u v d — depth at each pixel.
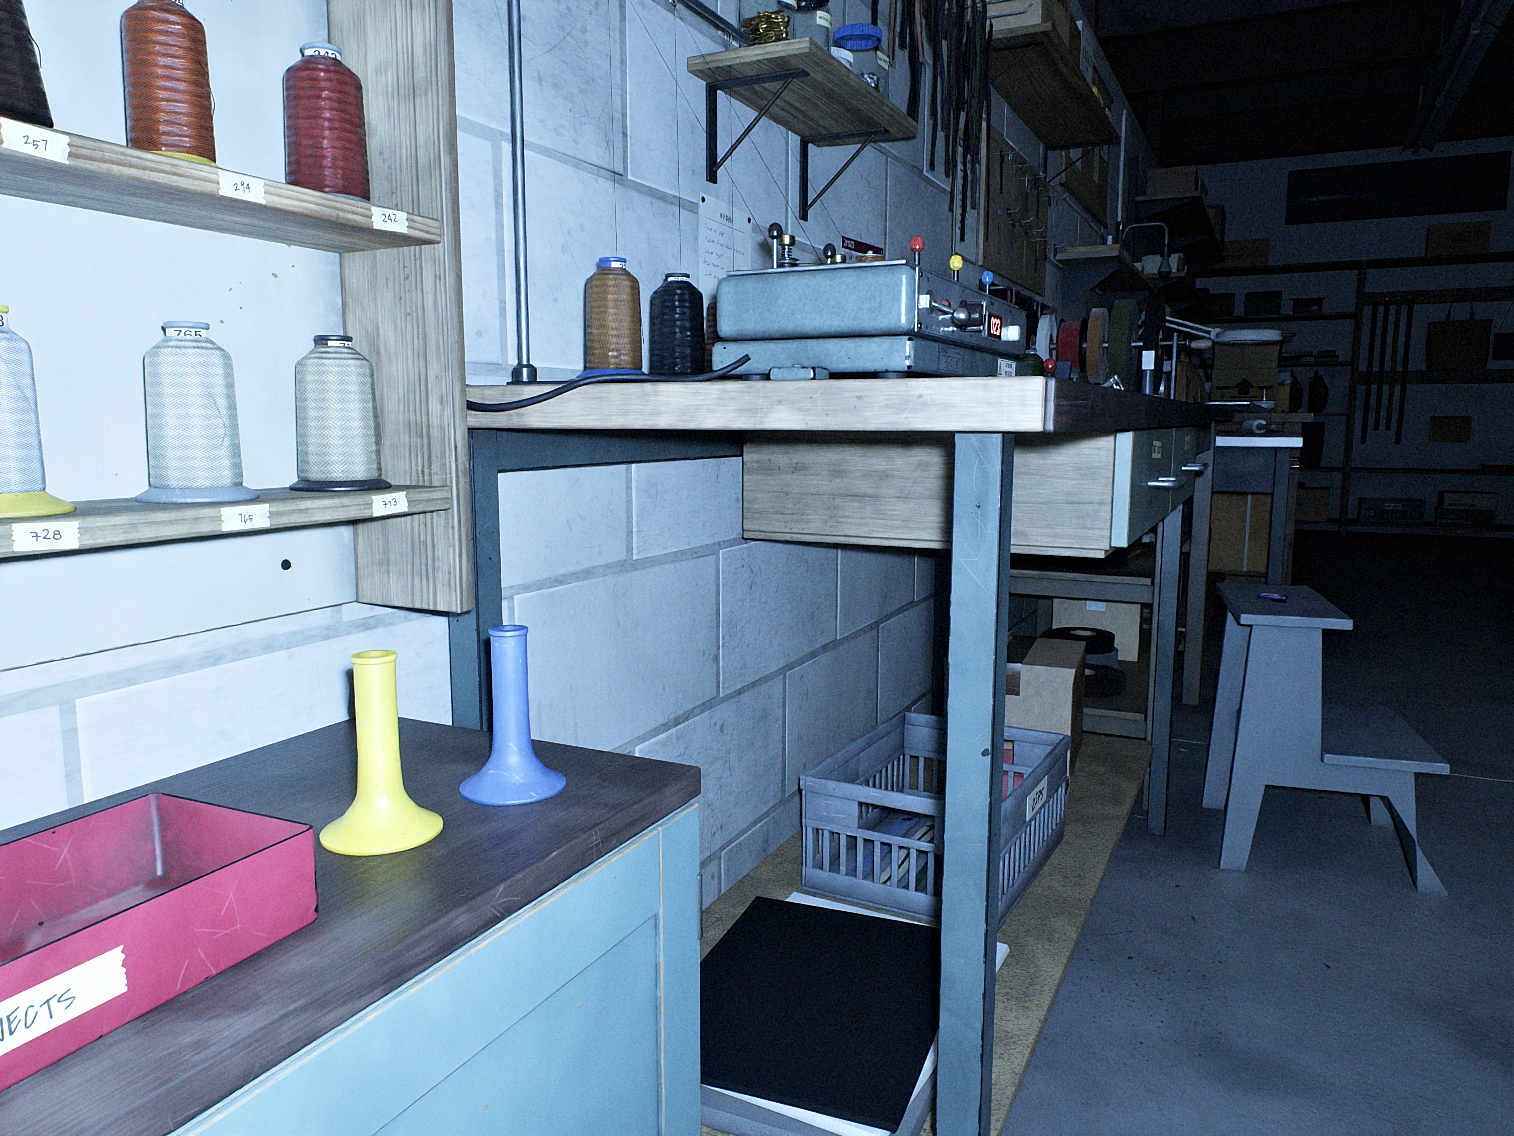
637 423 0.828
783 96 1.431
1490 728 2.962
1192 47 5.905
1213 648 3.991
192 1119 0.426
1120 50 6.068
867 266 0.817
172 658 0.762
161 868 0.584
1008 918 1.427
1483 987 1.611
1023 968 1.297
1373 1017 1.529
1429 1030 1.497
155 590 0.728
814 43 1.268
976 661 0.751
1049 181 3.198
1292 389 5.709
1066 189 3.537
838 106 1.477
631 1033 0.721
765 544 1.629
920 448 1.299
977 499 0.736
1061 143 3.153
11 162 0.546
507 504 1.079
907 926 1.310
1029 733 1.705
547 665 1.156
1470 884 1.967
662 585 1.364
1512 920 1.826
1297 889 1.946
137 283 0.703
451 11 0.789
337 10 0.818
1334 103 7.244
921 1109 1.001
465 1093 0.570
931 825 1.712
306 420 0.766
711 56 1.312
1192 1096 1.351
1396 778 1.920
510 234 1.057
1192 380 4.012
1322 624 1.906
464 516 0.836
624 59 1.218
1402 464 7.969
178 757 0.769
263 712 0.832
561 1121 0.652
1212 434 3.085
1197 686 3.188
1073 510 1.227
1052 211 3.366
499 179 1.041
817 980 1.188
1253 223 8.213
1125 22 5.802
